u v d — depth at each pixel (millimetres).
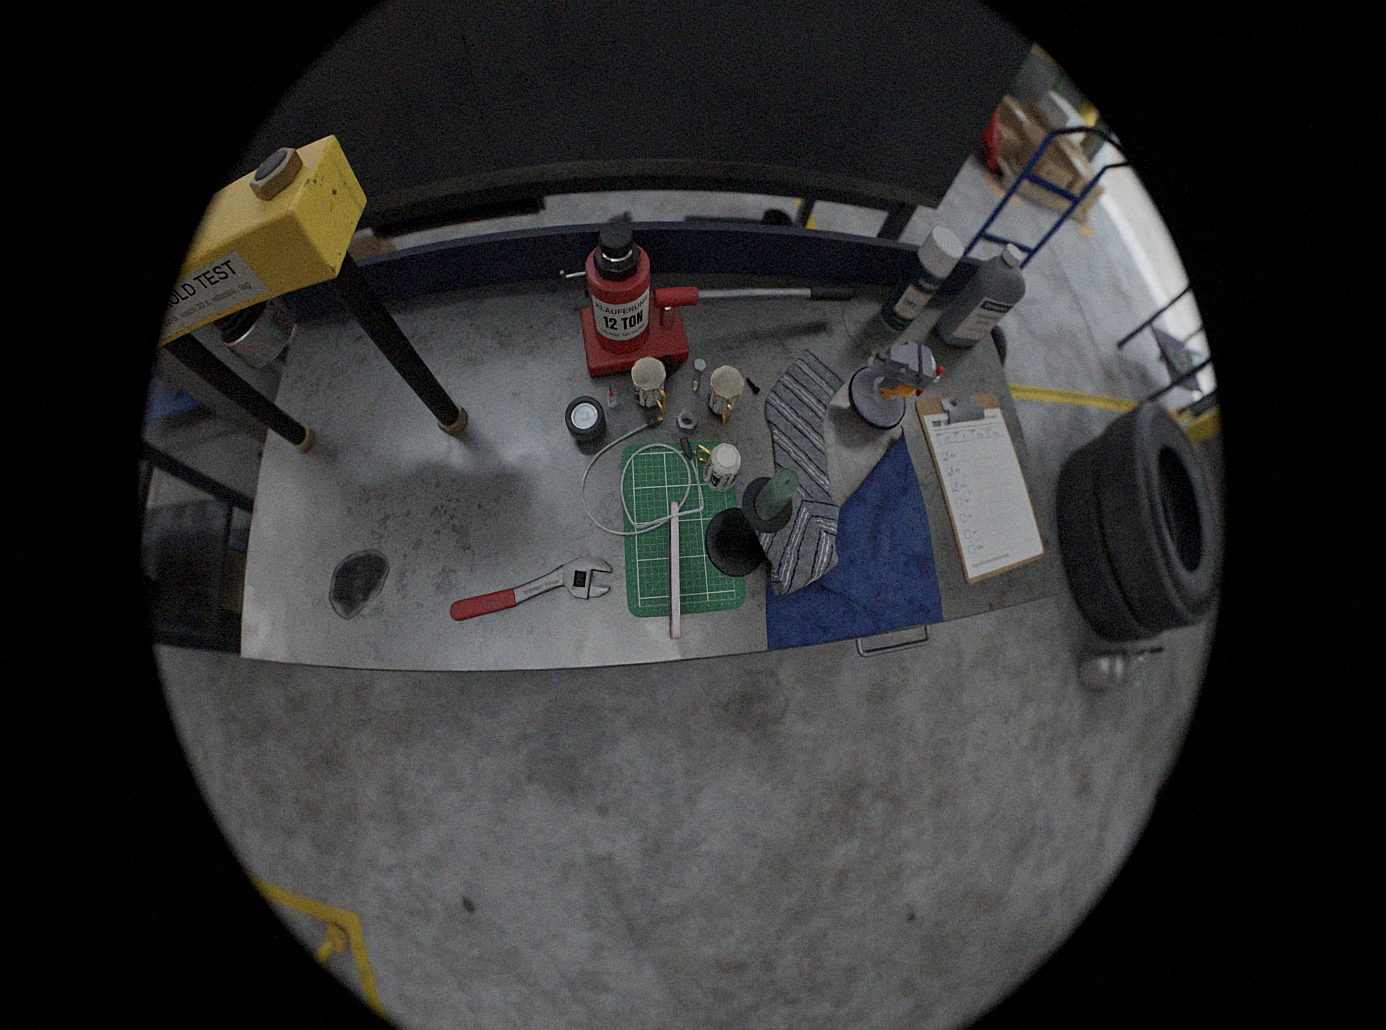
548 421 656
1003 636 1549
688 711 1395
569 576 584
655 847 1264
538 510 619
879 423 698
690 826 1292
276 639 522
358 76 506
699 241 687
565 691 1377
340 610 549
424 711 1307
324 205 252
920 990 1122
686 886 1233
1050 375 1972
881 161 842
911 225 2149
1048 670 1523
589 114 723
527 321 702
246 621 520
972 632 1543
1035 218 2436
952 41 535
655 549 615
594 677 1398
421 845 1176
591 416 624
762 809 1323
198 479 812
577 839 1249
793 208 2066
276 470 593
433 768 1259
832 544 572
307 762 1188
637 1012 1074
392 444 625
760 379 708
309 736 1217
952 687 1479
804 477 659
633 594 596
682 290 625
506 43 551
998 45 510
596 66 629
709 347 716
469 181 813
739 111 743
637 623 589
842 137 792
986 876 1270
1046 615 1590
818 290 682
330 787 1179
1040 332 2057
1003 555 660
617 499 633
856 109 724
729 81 680
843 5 516
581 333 703
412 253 612
